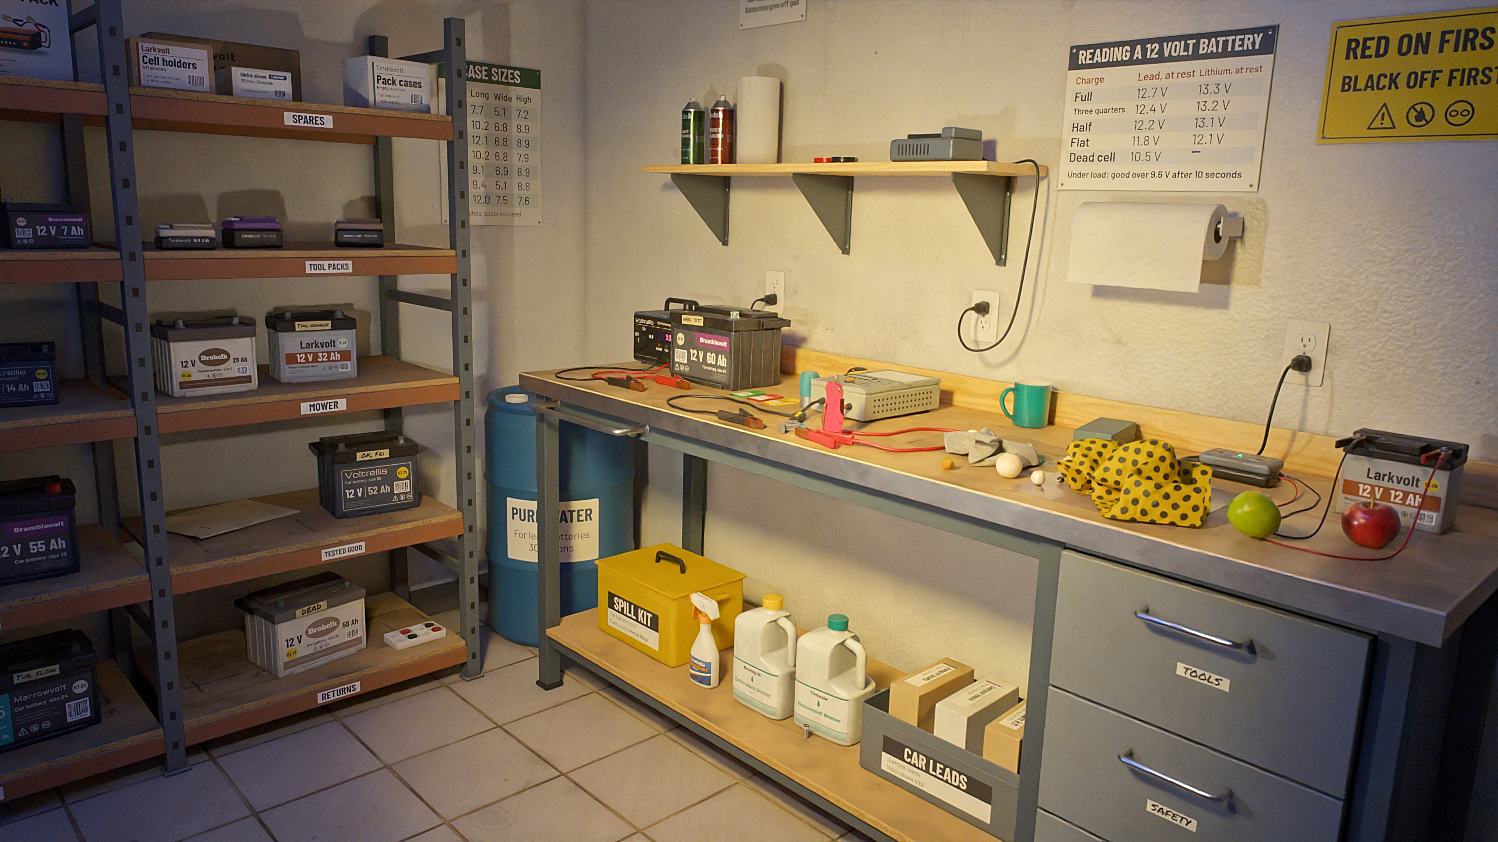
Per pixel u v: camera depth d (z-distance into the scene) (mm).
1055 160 2216
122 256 2167
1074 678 1622
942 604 2580
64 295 2527
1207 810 1487
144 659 2726
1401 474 1566
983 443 1890
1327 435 1873
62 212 2196
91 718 2377
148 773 2409
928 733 2042
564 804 2337
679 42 3064
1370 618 1287
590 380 2649
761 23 2803
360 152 2966
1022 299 2314
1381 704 1319
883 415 2242
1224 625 1438
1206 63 1960
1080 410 2217
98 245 2488
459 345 2736
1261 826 1432
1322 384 1879
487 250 3294
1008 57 2271
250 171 2772
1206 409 2039
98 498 2630
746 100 2695
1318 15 1815
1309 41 1831
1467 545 1494
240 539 2553
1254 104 1906
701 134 2843
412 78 2599
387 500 2803
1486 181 1665
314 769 2448
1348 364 1844
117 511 2645
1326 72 1813
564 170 3441
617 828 2254
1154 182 2060
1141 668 1537
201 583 2384
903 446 2013
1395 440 1579
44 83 2029
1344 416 1858
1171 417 2072
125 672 2721
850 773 2164
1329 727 1351
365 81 2523
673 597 2580
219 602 2901
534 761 2513
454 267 2689
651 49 3162
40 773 2219
